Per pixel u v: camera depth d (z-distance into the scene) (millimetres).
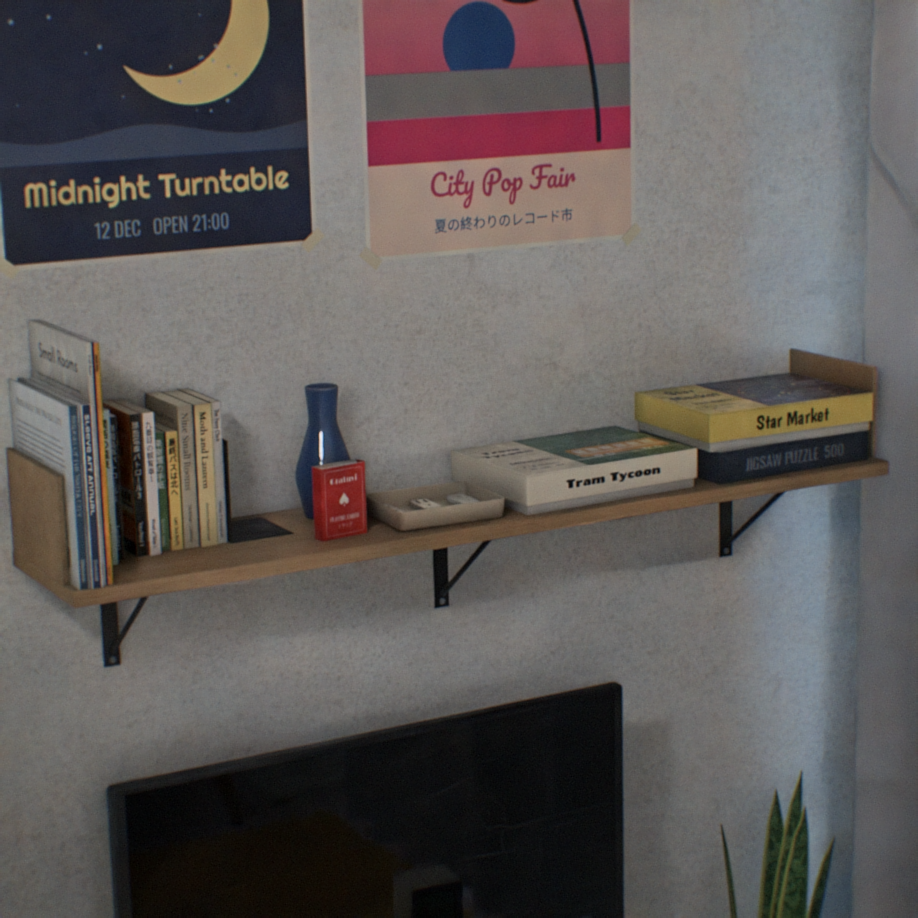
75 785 2802
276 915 2762
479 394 2989
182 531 2684
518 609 3083
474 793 2875
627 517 2869
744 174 3137
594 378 3075
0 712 2735
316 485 2700
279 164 2784
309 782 2751
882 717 3218
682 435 3000
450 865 2877
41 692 2757
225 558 2640
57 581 2559
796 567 3313
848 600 3374
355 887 2812
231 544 2705
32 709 2755
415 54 2849
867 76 3213
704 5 3053
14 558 2697
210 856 2702
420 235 2900
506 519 2794
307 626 2924
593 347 3065
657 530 3175
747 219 3154
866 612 3185
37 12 2599
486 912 2919
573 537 3106
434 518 2757
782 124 3154
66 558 2532
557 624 3119
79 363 2504
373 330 2893
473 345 2971
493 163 2934
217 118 2733
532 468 2837
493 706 2886
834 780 3426
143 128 2688
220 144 2741
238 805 2708
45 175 2639
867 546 3163
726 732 3304
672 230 3094
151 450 2637
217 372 2795
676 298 3118
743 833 3356
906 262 3072
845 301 3267
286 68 2766
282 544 2699
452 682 3051
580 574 3123
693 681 3256
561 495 2830
